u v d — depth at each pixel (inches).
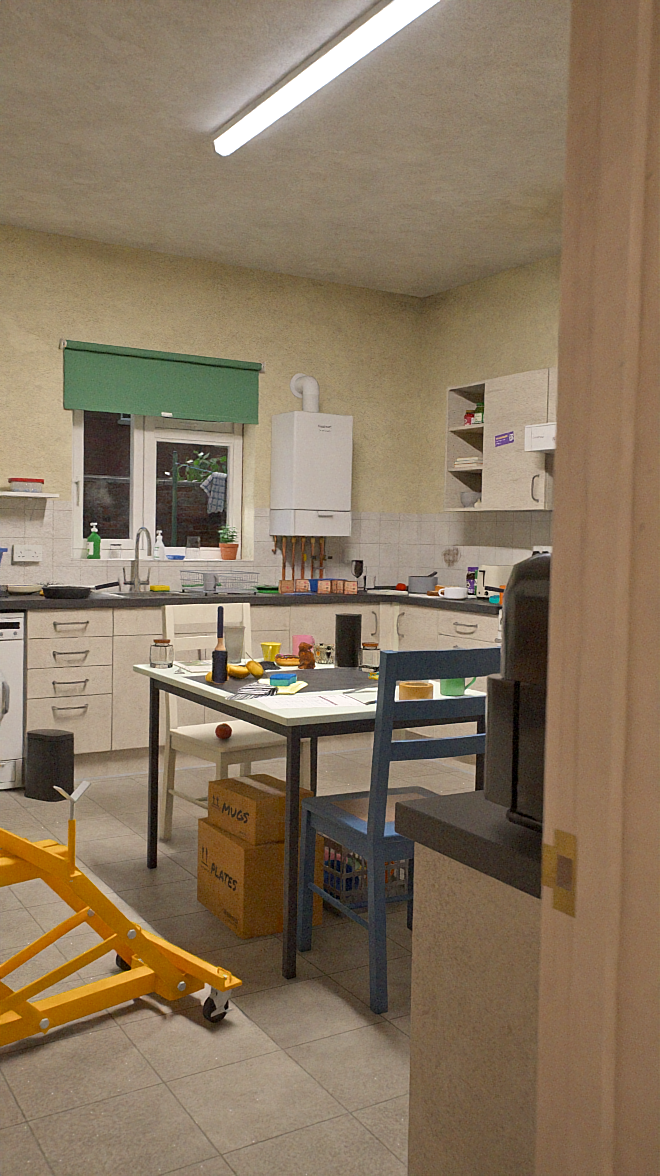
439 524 254.65
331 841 132.52
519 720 44.01
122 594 217.17
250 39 127.41
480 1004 44.08
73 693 195.55
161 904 134.44
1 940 122.00
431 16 121.00
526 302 227.35
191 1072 93.13
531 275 225.94
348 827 109.95
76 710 196.03
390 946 122.23
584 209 28.83
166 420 233.97
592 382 28.58
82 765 199.83
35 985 94.35
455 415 233.86
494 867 42.90
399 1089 91.00
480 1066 44.12
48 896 136.71
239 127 150.10
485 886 43.72
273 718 111.06
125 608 200.02
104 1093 89.51
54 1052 96.30
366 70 135.05
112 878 144.12
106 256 217.85
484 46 128.02
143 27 125.12
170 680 136.41
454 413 233.68
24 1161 79.94
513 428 212.28
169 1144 82.33
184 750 157.66
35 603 190.11
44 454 213.14
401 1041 99.52
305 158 166.56
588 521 28.10
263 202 188.87
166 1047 97.51
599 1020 27.90
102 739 198.98
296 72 134.71
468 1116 44.86
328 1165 80.01
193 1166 79.58
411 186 178.71
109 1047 97.35
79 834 164.60
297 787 111.97
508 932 42.48
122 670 200.35
